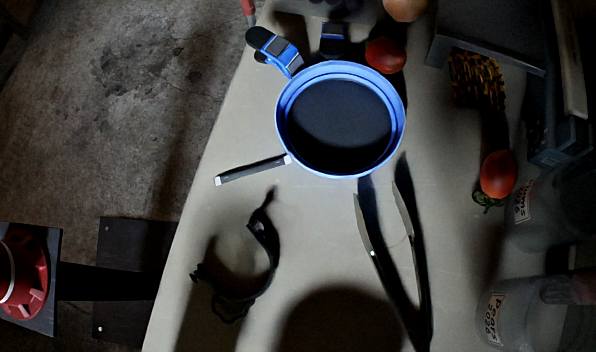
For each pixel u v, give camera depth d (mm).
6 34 1662
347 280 471
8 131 1647
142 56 1659
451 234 473
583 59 497
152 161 1492
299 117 537
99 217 1446
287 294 473
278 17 598
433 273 461
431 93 533
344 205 499
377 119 525
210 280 468
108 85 1634
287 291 474
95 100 1618
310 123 532
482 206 478
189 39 1655
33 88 1706
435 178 497
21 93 1711
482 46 457
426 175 499
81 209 1465
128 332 1288
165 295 486
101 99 1615
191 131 1512
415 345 422
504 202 476
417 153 509
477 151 501
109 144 1538
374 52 500
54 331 623
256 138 538
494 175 432
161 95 1579
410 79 543
